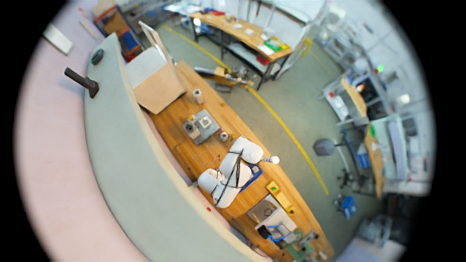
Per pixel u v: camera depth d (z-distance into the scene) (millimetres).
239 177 348
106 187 176
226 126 973
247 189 888
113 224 148
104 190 174
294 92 2057
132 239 156
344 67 2237
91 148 191
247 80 1640
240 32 1244
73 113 159
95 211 124
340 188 1712
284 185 897
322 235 778
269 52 1165
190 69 1078
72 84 154
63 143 104
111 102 215
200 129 944
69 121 138
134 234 160
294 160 1812
